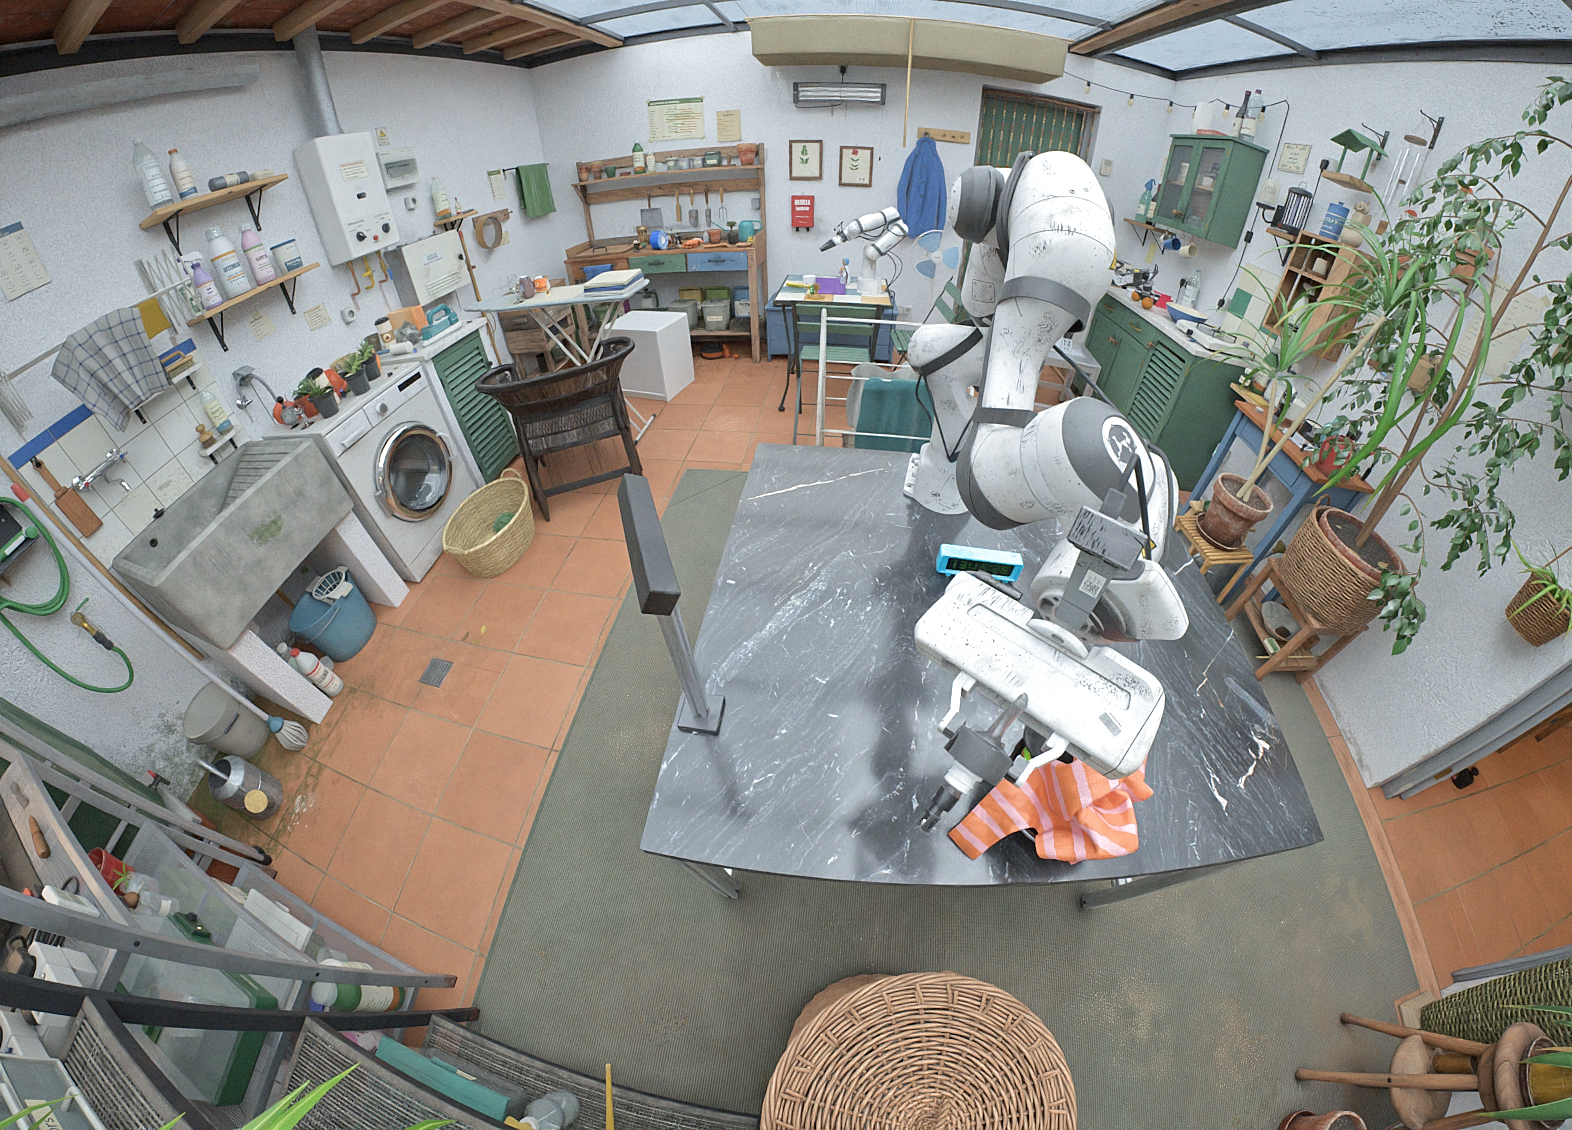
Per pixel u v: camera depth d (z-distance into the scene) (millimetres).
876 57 2080
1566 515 459
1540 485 536
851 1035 486
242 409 1277
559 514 2237
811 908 1057
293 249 1245
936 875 502
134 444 854
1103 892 916
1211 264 2066
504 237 2732
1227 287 1966
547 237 3213
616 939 978
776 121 2668
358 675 1514
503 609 1795
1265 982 714
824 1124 392
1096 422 319
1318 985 653
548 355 3063
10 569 464
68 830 269
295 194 1254
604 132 2761
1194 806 519
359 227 1504
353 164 1357
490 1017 782
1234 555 1326
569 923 995
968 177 475
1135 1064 663
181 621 900
